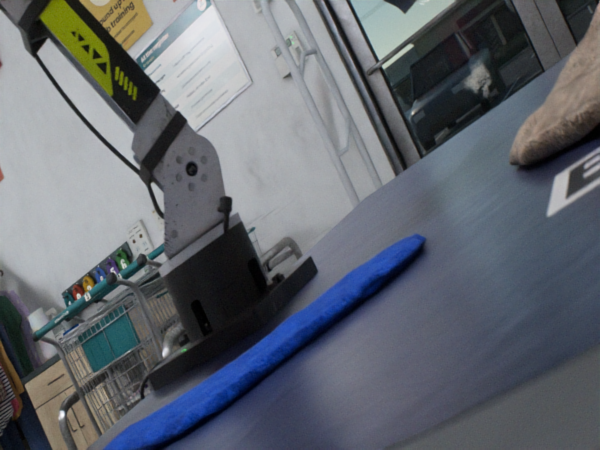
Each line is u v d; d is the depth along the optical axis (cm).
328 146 325.5
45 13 73.0
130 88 72.1
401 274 43.3
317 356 38.7
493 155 62.4
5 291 531.1
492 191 46.8
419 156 369.7
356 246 71.8
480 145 77.1
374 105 376.8
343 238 88.2
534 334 20.4
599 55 38.7
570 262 23.5
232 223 70.9
